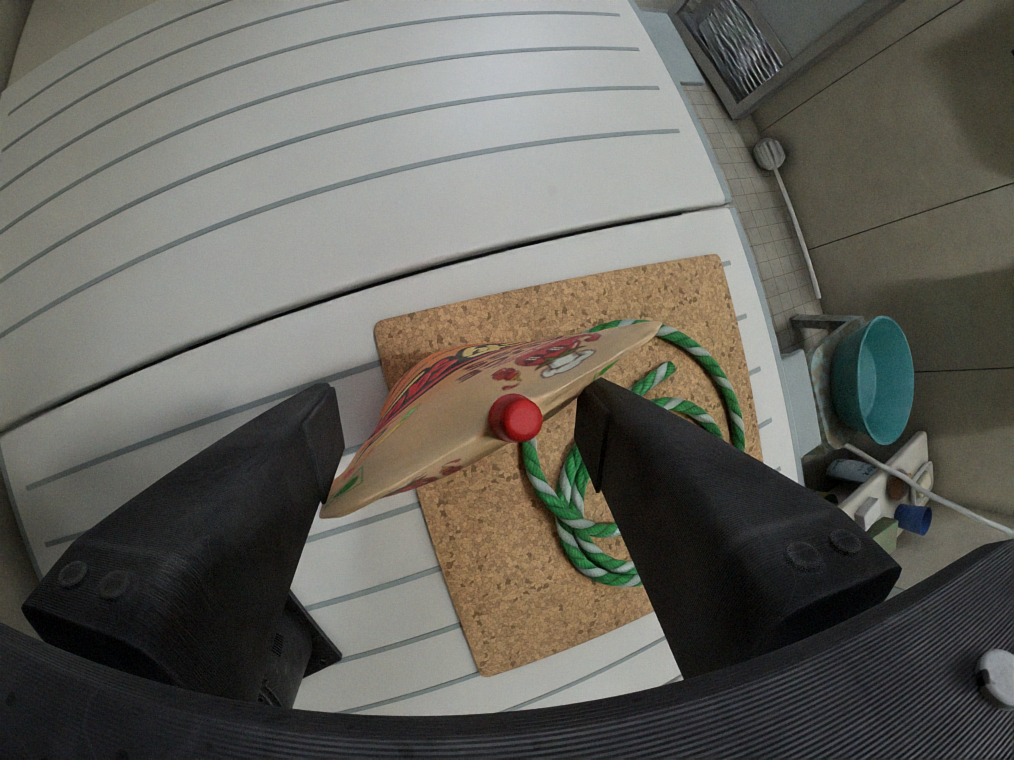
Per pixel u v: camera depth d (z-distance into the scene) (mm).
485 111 285
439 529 265
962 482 708
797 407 344
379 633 256
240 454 60
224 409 239
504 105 289
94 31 211
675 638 53
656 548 62
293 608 238
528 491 280
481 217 282
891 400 756
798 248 1070
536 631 277
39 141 194
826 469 1072
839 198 895
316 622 246
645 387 290
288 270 252
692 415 303
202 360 237
